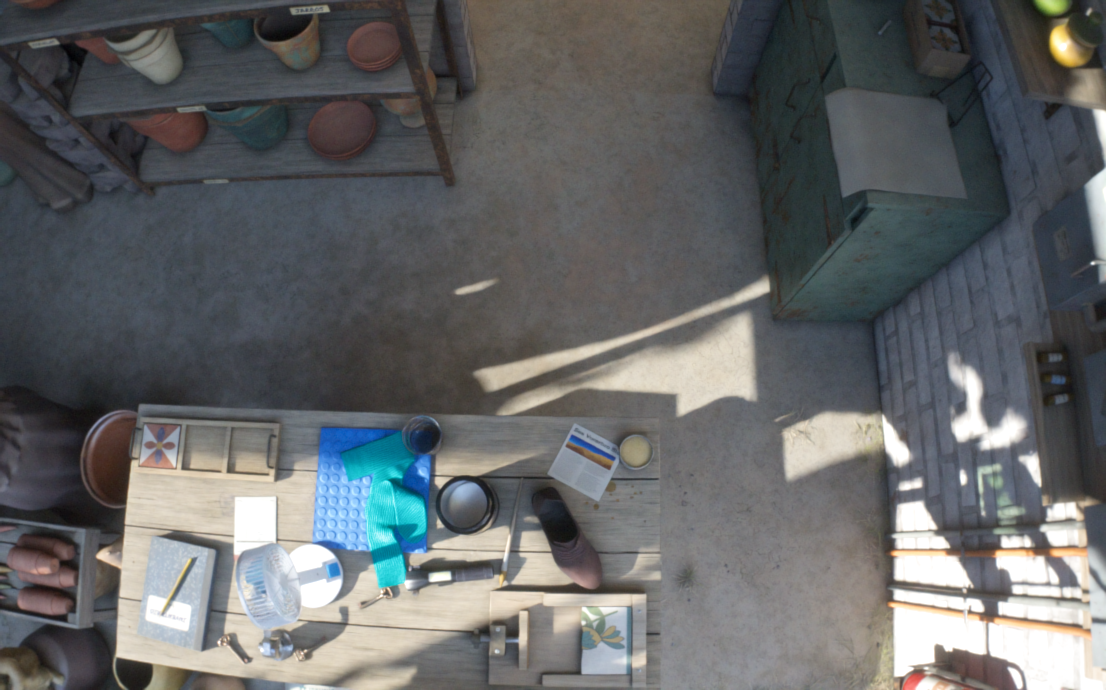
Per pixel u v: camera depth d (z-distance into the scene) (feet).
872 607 6.896
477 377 7.629
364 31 6.488
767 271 8.001
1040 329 4.650
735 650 6.792
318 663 4.200
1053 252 3.927
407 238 8.110
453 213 8.203
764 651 6.784
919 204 4.990
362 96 6.519
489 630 4.281
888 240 5.608
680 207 8.233
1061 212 3.825
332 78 6.470
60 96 6.401
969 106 4.996
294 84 6.457
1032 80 3.690
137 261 8.045
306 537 4.440
